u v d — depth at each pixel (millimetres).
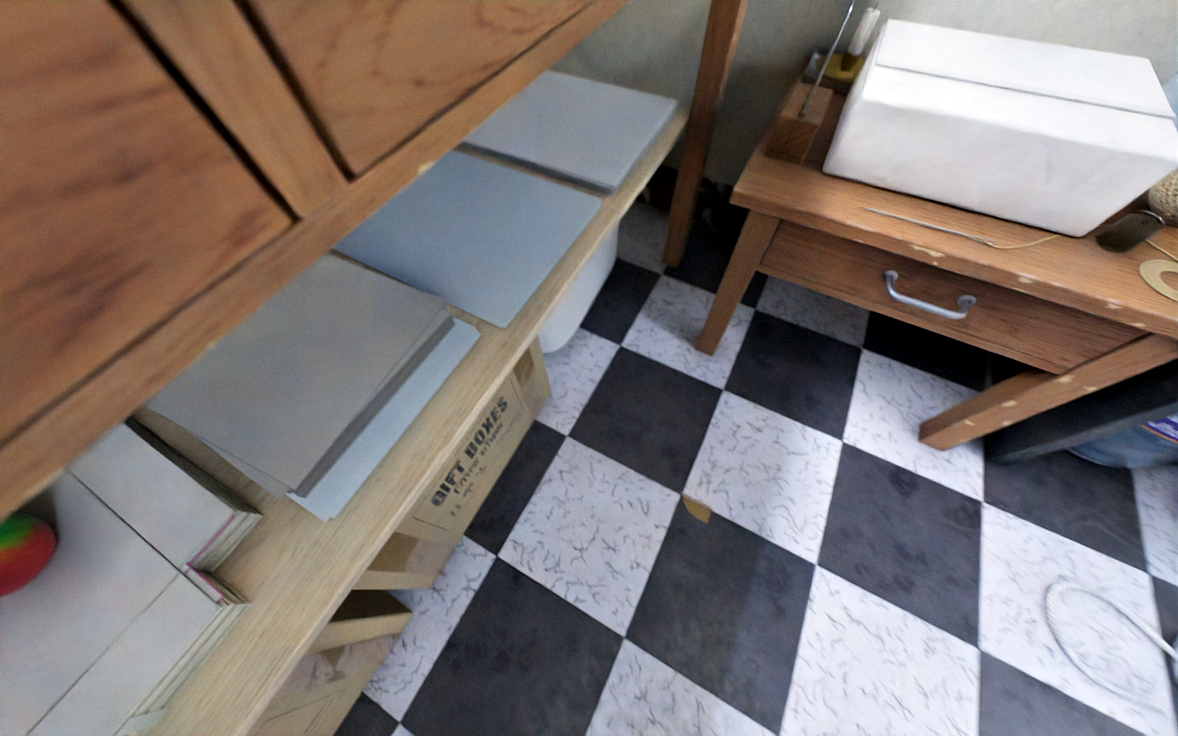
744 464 746
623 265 1016
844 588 640
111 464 362
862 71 529
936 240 457
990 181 446
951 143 436
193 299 129
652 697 573
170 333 126
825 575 650
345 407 370
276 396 377
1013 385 597
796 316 924
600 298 960
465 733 556
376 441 385
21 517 298
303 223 149
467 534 690
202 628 296
